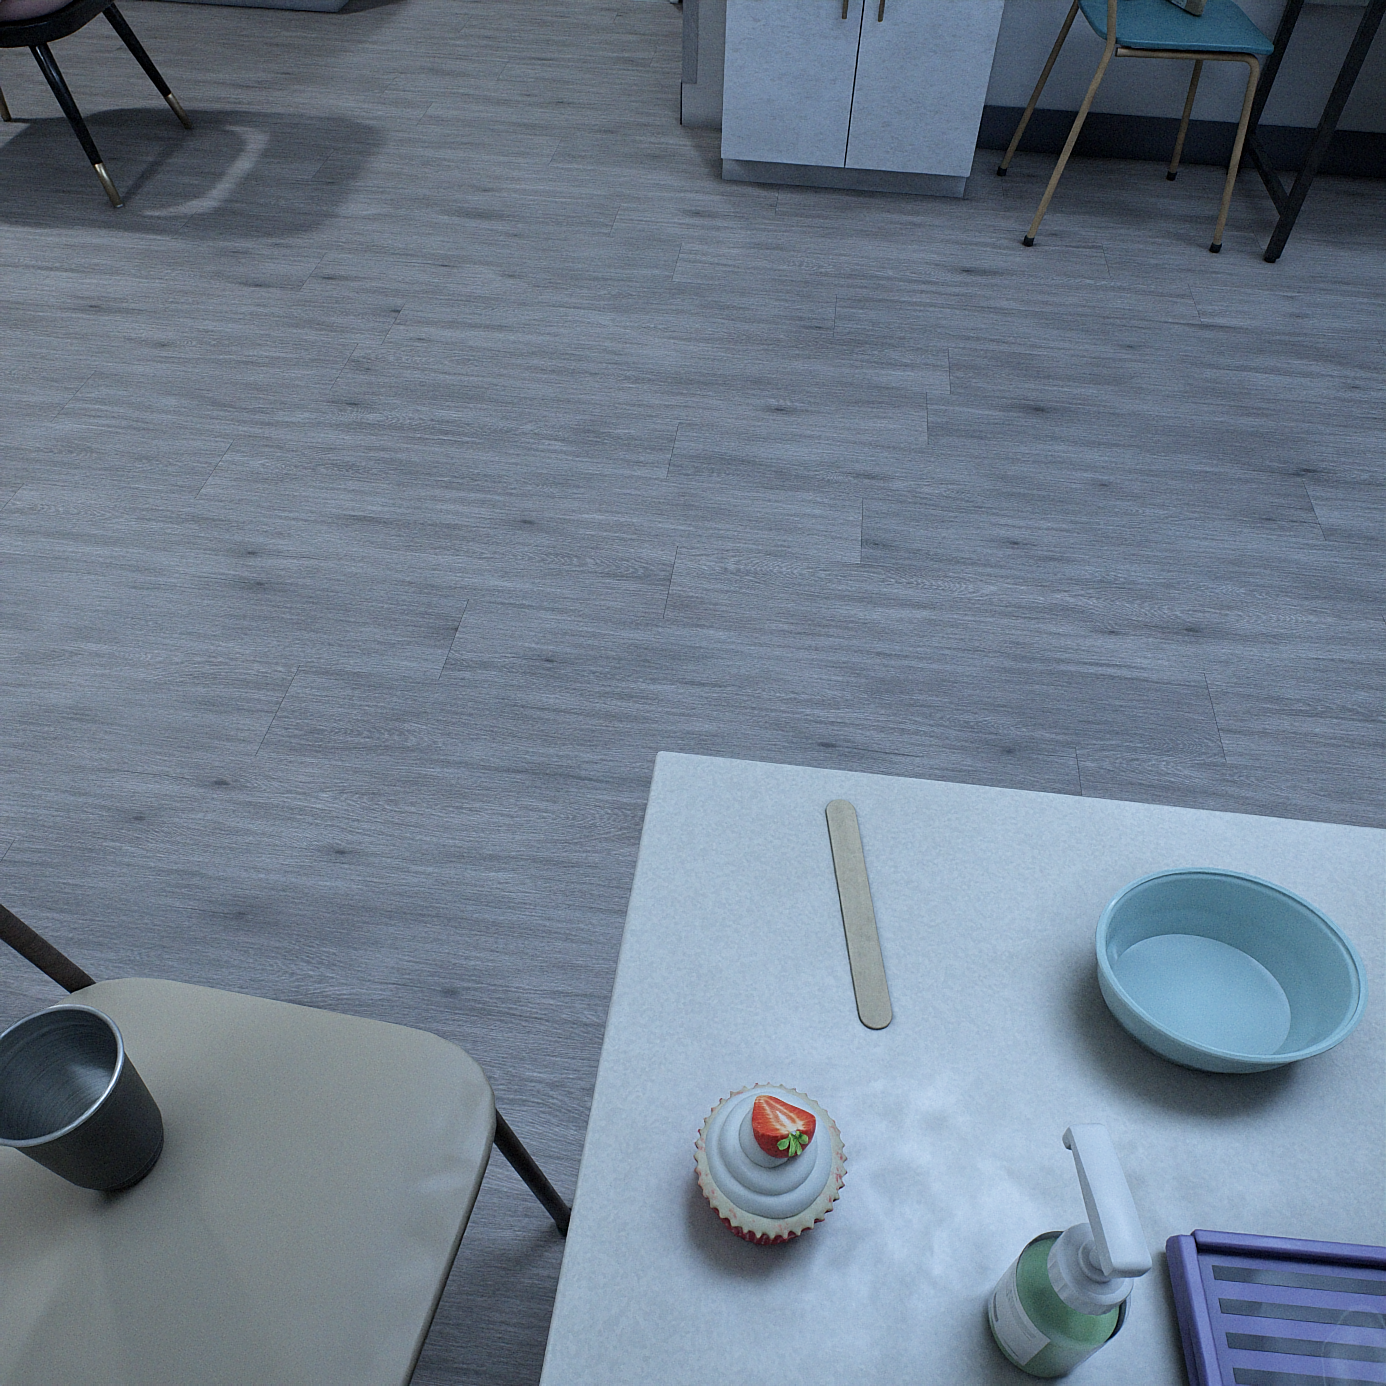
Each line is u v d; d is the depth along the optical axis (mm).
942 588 1949
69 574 1920
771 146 2867
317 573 1936
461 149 3093
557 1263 1215
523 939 1476
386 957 1453
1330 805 1654
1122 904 599
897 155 2846
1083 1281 427
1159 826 686
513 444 2197
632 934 628
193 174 2951
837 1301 506
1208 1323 482
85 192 2867
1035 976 617
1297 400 2365
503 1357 1155
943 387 2366
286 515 2037
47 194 2855
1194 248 2809
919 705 1767
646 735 1712
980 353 2459
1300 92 2984
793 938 629
